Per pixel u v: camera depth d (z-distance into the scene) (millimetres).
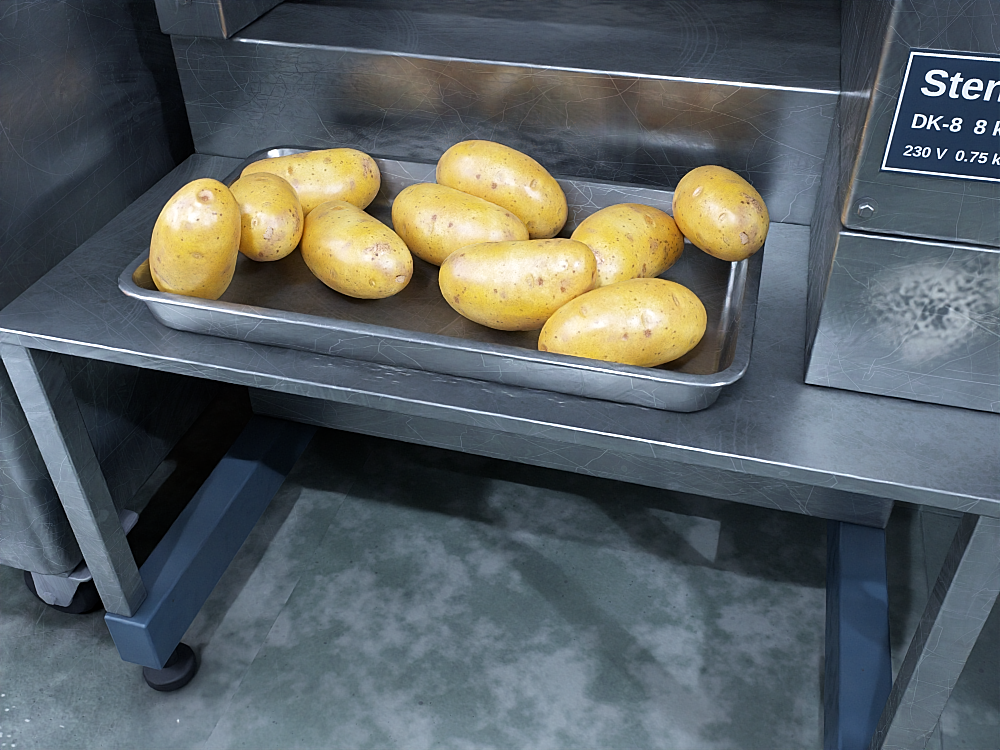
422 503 1038
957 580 521
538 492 1049
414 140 744
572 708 839
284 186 602
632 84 671
